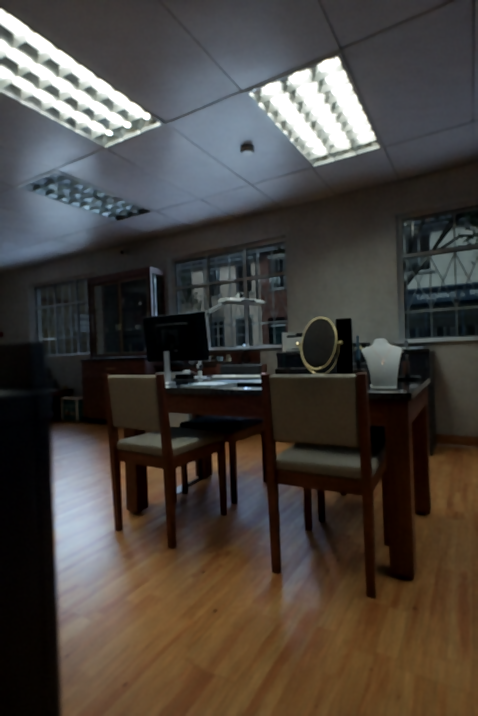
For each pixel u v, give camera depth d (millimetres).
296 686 1109
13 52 2115
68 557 1862
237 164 3334
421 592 1505
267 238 4499
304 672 1155
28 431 422
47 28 1906
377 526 2062
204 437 2138
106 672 1182
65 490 2794
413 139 3039
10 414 405
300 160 3307
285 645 1261
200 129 2796
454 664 1167
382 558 1752
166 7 1818
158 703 1072
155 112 2583
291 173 3538
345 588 1544
